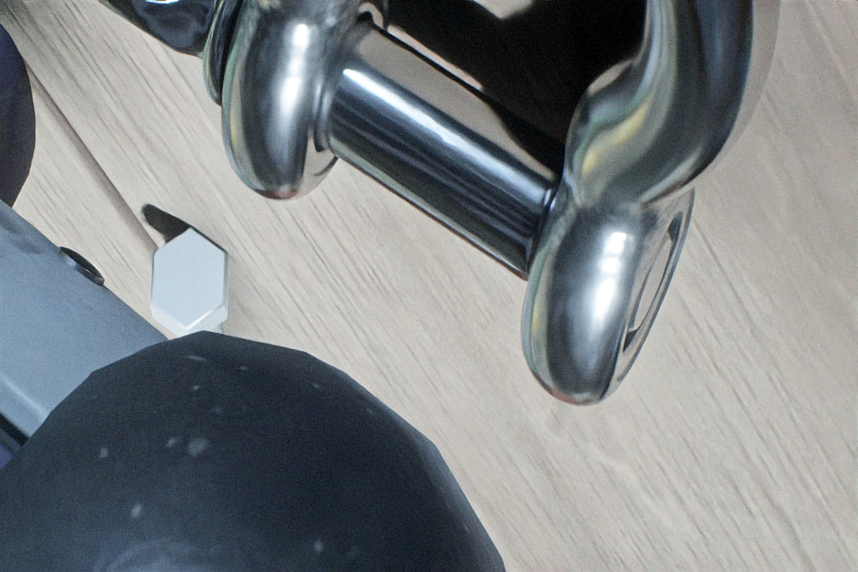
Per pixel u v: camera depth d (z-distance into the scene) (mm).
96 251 300
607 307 182
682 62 162
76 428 76
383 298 253
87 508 73
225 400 75
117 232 291
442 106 192
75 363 79
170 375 77
